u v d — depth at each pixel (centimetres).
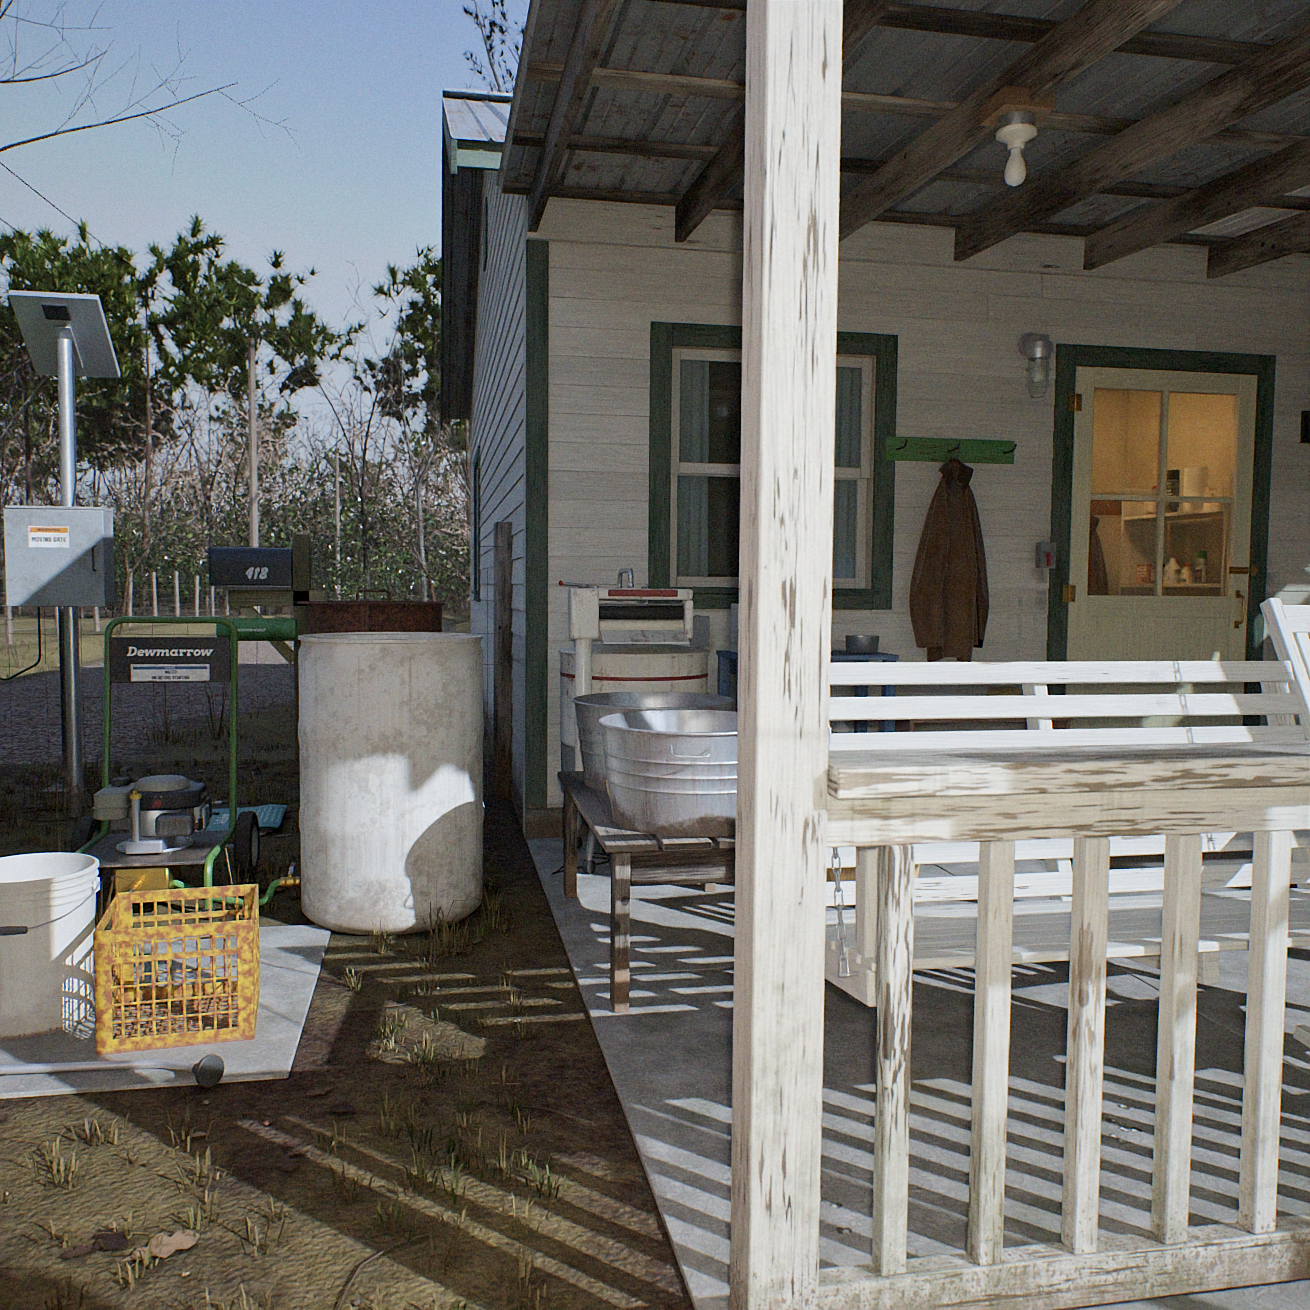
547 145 372.1
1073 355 504.5
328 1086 239.9
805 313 132.2
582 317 463.3
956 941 188.2
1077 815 146.2
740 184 443.1
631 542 473.4
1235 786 144.5
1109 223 483.5
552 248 459.6
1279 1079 154.9
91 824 387.2
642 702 388.2
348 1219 189.6
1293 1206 194.7
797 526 133.7
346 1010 282.6
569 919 358.2
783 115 130.2
